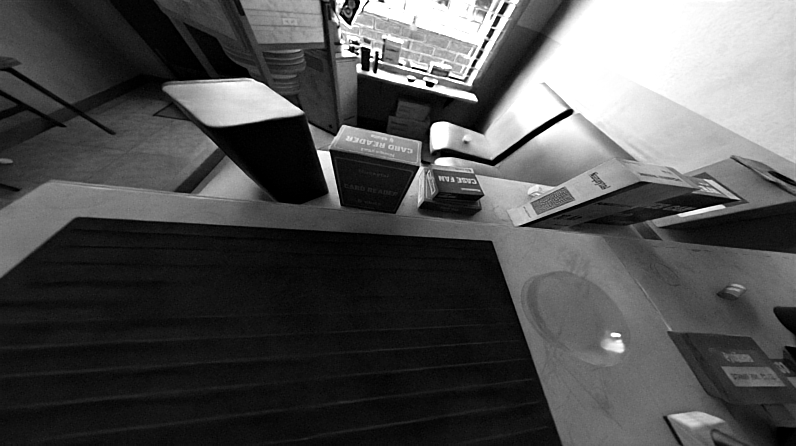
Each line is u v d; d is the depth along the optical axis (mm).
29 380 96
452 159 1088
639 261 258
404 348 138
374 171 215
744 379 171
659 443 141
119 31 1295
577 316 189
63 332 108
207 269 141
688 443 138
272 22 610
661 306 220
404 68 1446
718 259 303
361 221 199
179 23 689
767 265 325
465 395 130
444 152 1188
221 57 1466
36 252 126
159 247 142
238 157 174
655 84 676
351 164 206
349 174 225
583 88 921
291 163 215
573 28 1018
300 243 168
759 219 463
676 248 295
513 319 169
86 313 114
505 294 182
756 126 483
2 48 983
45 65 1113
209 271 140
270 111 168
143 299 123
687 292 243
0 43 976
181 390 105
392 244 186
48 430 89
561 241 248
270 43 644
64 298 115
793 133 439
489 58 1353
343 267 163
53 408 92
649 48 706
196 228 156
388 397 121
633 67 744
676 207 354
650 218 413
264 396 110
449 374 135
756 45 499
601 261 242
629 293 221
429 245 195
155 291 127
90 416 94
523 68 1354
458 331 153
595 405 147
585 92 909
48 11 1097
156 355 110
